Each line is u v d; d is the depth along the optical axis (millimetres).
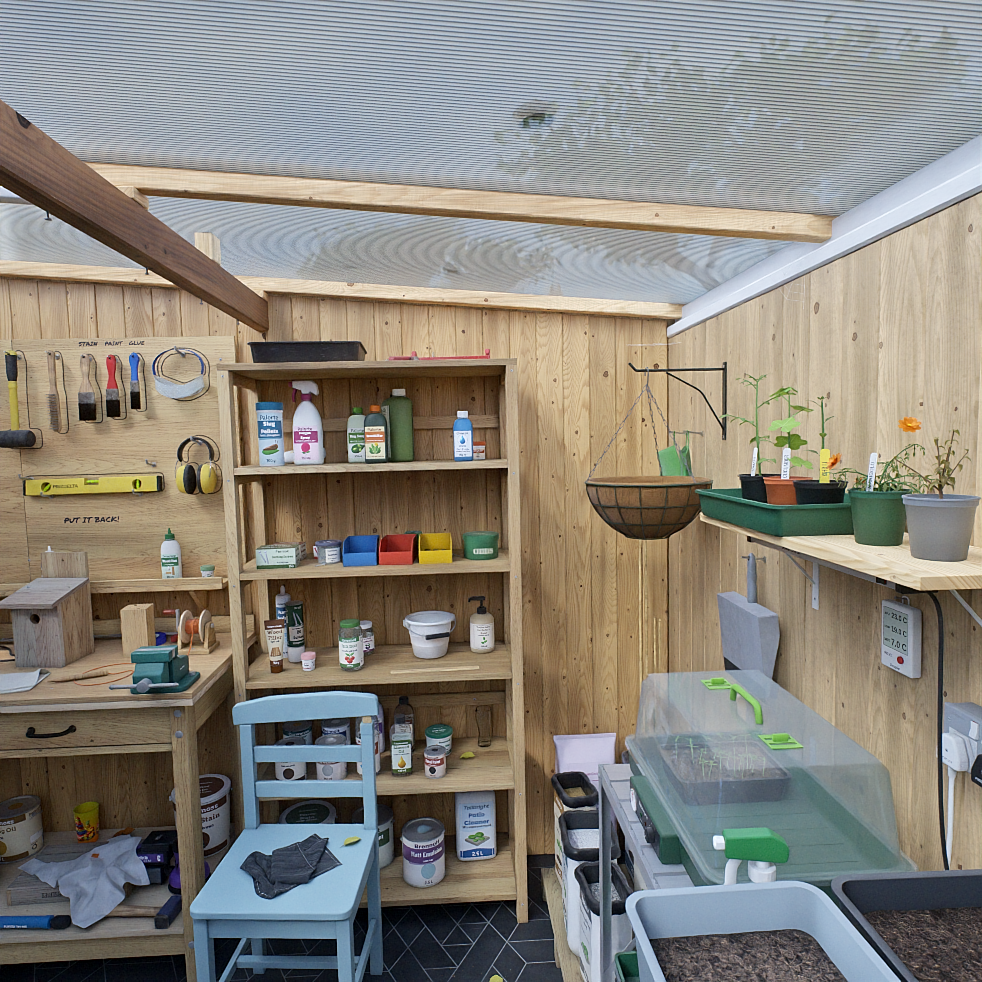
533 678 2570
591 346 2479
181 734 1939
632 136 1154
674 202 1448
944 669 1125
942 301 1107
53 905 2100
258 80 1036
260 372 2156
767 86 976
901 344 1209
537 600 2546
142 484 2382
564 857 2058
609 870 1661
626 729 2603
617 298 2395
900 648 1201
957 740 1013
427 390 2464
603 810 1648
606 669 2581
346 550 2284
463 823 2418
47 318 2382
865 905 794
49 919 1995
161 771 2532
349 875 1801
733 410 1932
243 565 2272
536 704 2579
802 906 782
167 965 2115
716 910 779
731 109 1046
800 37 859
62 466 2390
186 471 2324
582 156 1244
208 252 1852
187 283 1691
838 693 1441
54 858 2247
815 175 1272
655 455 2522
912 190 1214
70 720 1935
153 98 1111
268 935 1698
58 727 1935
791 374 1600
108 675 2040
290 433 2453
